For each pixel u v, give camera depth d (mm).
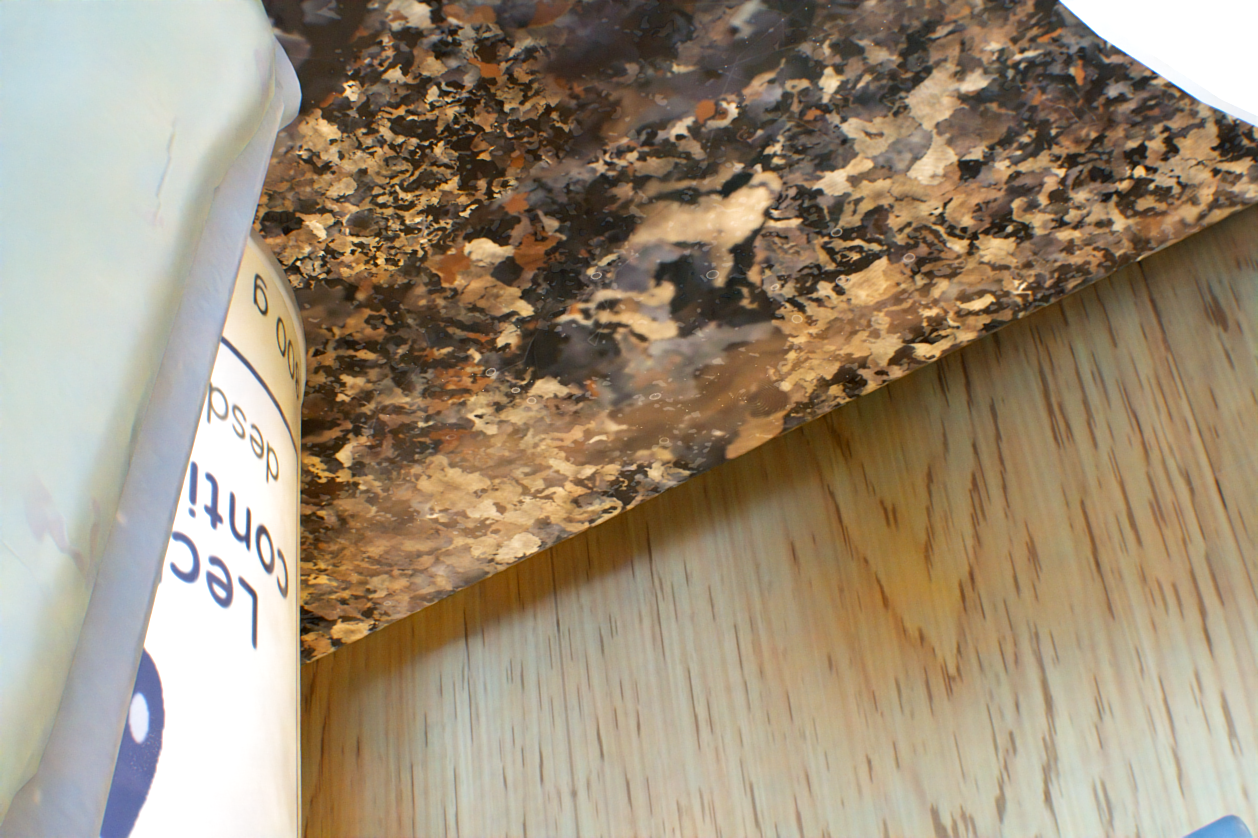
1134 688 296
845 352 313
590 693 365
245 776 221
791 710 335
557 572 386
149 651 212
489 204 275
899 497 342
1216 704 285
